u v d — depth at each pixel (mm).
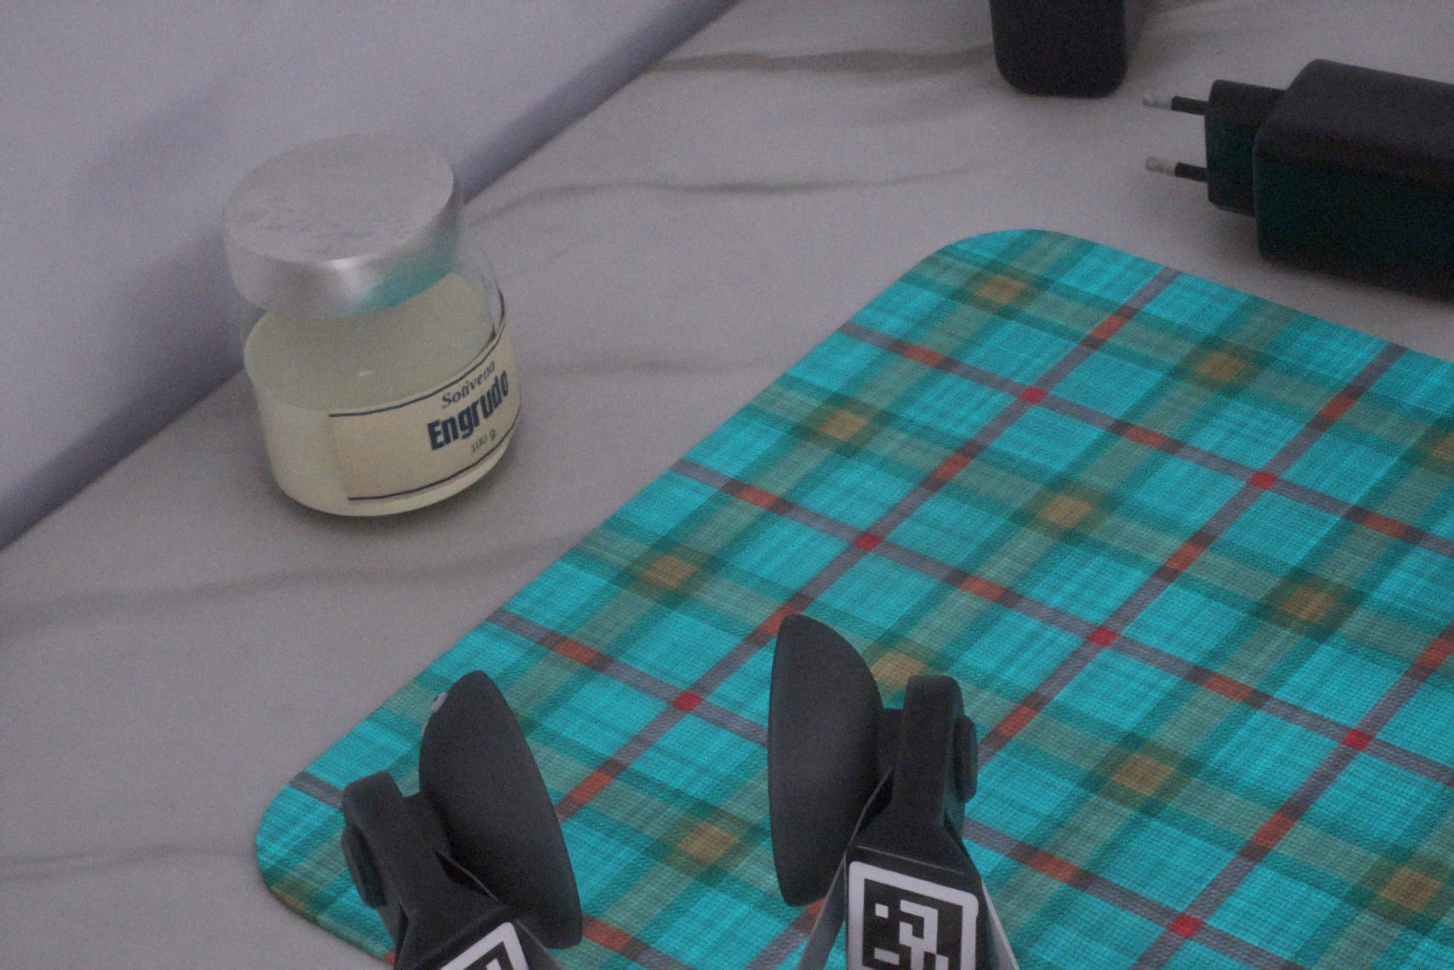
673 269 874
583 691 750
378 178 789
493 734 477
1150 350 821
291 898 710
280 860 719
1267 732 714
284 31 865
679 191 902
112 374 855
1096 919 679
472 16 918
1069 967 670
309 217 780
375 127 902
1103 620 748
